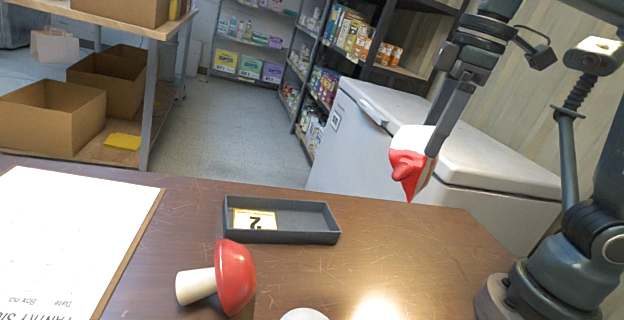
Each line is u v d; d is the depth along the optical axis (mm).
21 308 311
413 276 534
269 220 545
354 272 501
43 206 431
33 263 355
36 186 460
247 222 524
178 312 359
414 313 461
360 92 1403
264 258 471
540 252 451
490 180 873
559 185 968
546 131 1218
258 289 418
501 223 978
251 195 607
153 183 553
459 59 386
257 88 4083
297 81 4249
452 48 392
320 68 2524
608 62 599
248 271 353
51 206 435
